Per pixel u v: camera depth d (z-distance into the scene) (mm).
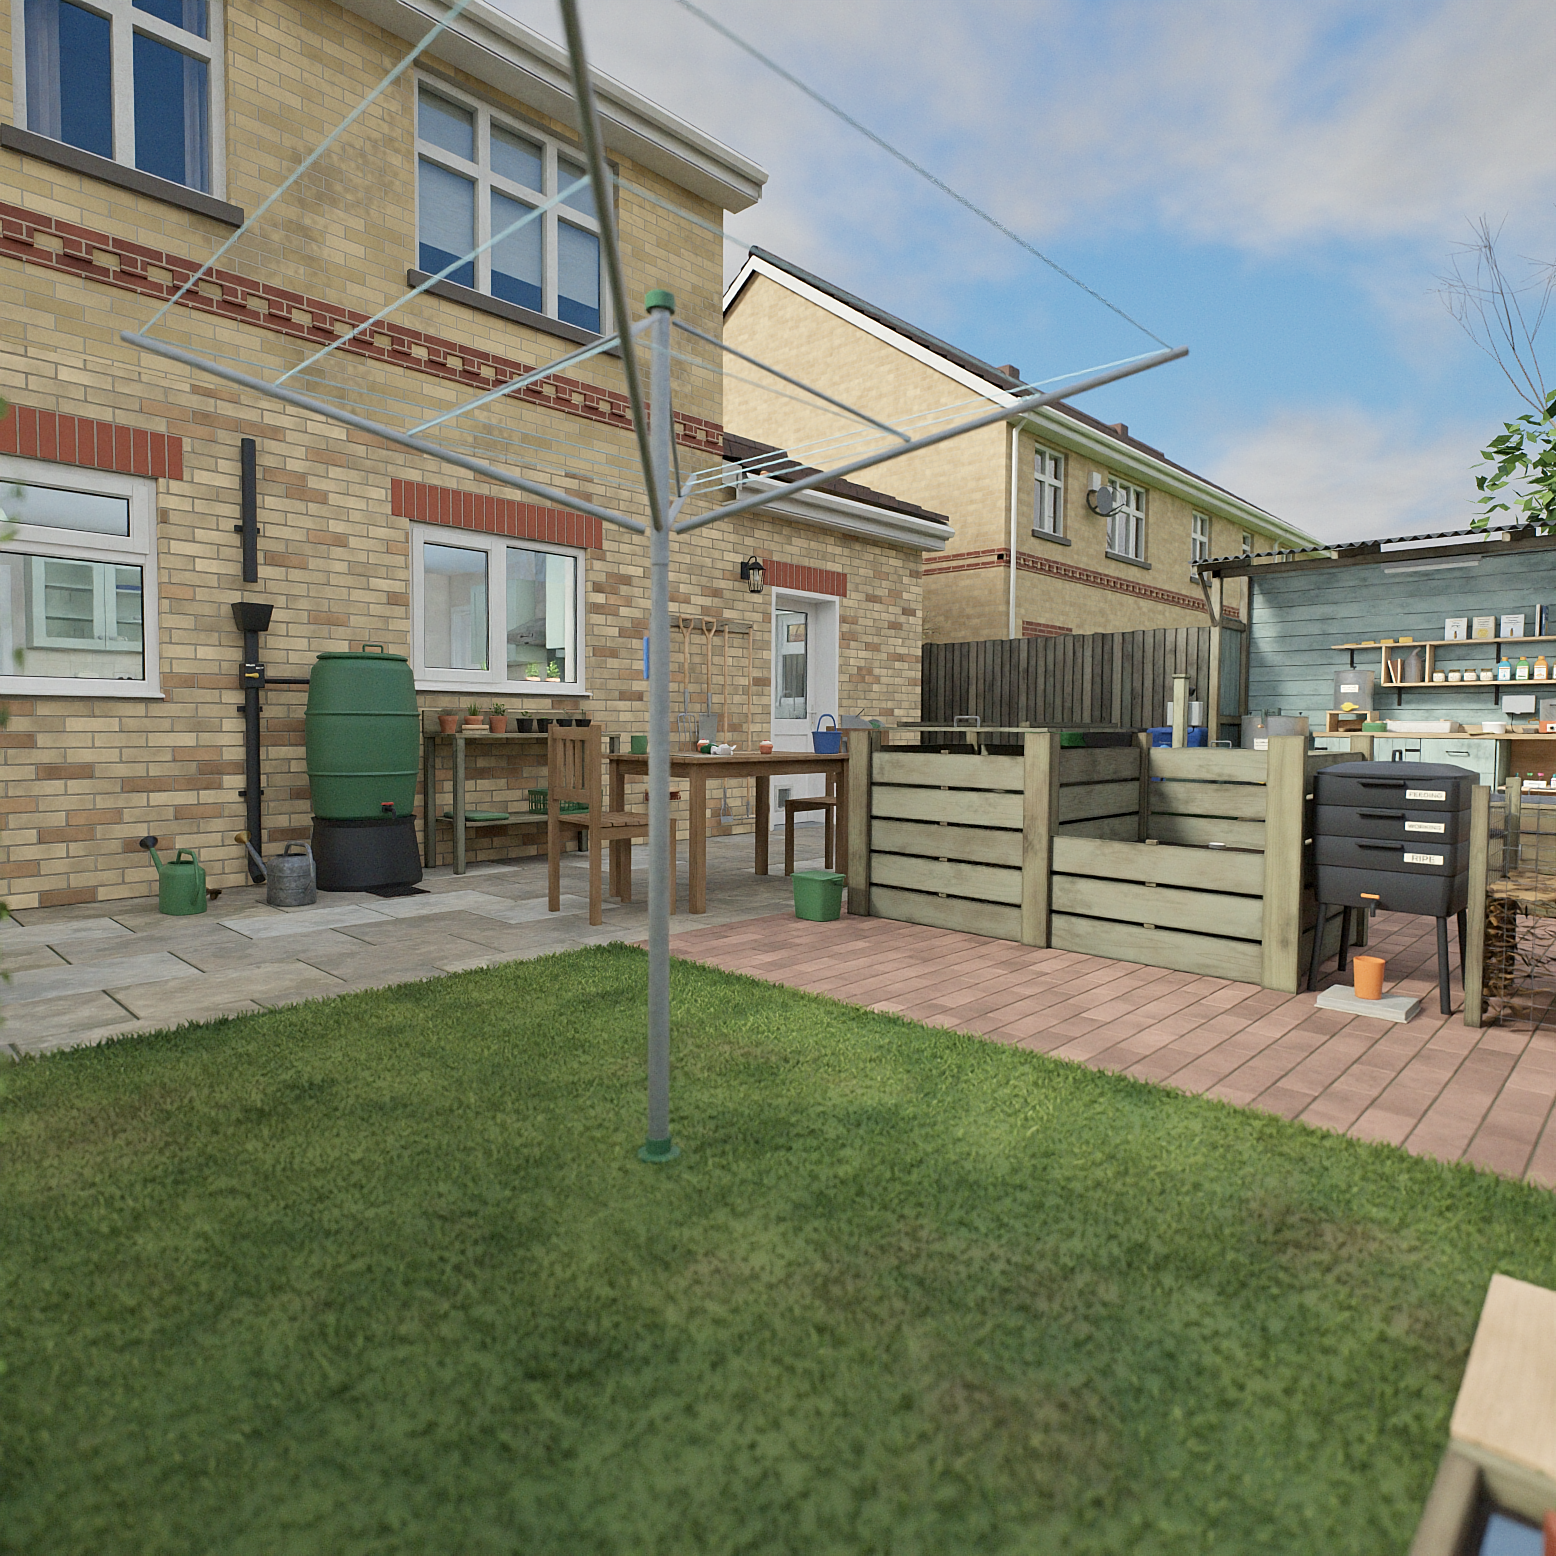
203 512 5006
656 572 1925
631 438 6950
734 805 7813
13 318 4424
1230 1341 1398
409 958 3643
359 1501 1100
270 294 5188
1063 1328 1425
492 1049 2577
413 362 5766
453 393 5966
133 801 4827
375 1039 2667
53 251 4521
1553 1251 1645
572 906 4706
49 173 4500
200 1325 1418
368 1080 2375
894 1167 1933
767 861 5747
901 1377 1316
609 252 1253
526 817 6025
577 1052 2607
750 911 4611
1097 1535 1061
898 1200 1790
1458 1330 1427
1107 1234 1690
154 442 4839
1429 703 7536
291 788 5363
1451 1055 2638
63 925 4184
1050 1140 2049
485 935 4047
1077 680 9631
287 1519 1074
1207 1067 2532
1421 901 3054
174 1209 1754
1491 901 2947
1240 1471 1154
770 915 4516
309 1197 1802
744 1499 1101
